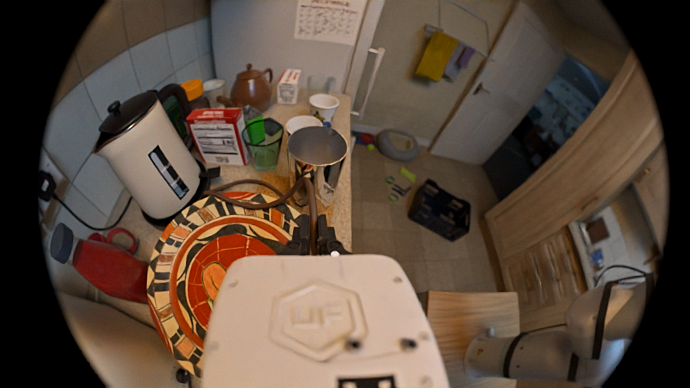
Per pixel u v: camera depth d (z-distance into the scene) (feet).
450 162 7.168
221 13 1.143
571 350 0.371
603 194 1.565
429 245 4.678
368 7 1.345
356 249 4.195
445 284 4.103
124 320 0.324
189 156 0.868
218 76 1.812
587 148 1.935
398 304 0.245
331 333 0.193
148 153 0.532
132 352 0.189
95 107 0.370
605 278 1.606
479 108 5.217
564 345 0.451
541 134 10.457
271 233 0.877
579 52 1.971
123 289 0.341
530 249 3.326
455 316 1.396
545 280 2.664
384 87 5.344
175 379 0.301
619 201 1.590
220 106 1.600
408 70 4.818
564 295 2.039
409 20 3.528
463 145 6.731
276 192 1.157
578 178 2.213
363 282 0.281
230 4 1.087
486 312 1.452
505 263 4.016
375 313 0.226
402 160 6.229
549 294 2.428
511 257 3.865
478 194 6.481
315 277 0.279
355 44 1.739
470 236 5.178
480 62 4.233
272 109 1.718
